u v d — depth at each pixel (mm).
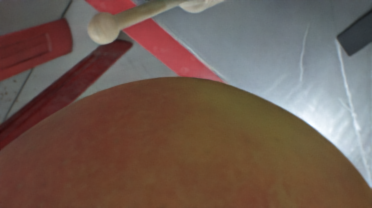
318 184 81
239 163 78
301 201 77
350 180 86
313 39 386
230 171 77
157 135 80
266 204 75
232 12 401
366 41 349
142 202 75
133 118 83
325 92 391
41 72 1440
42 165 83
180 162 77
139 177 76
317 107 396
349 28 351
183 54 770
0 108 1514
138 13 330
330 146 91
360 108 386
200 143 79
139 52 1330
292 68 395
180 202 74
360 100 384
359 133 390
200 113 83
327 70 387
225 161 78
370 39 348
